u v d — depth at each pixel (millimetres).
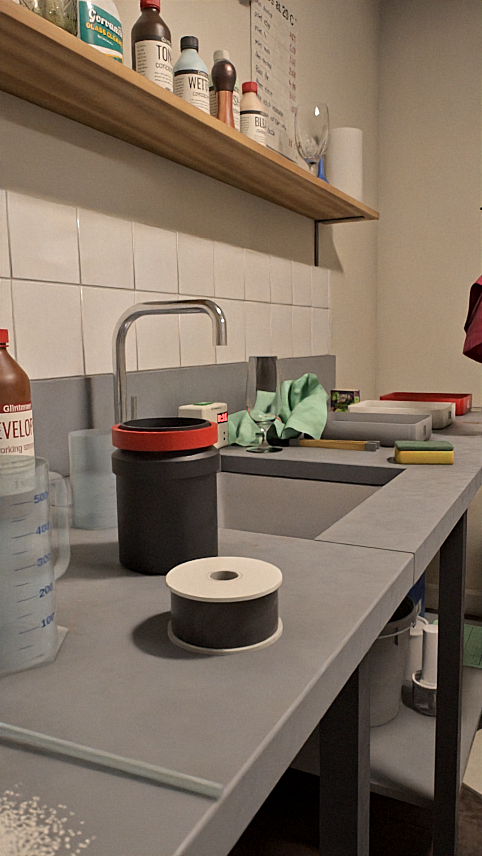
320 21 2040
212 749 359
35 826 304
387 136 2623
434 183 2564
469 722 1557
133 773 341
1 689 425
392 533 748
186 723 384
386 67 2593
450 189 2540
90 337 1149
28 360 1023
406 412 1592
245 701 407
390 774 1377
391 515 823
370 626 543
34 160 1023
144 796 323
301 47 1919
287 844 1482
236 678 434
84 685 428
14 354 997
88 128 1129
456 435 1471
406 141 2592
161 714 394
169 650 475
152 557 624
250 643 473
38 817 310
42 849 290
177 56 1357
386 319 2711
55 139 1061
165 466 609
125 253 1225
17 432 822
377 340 2738
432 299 2619
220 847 321
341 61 2222
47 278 1051
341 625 512
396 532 752
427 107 2542
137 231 1255
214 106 1321
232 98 1286
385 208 2660
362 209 1909
